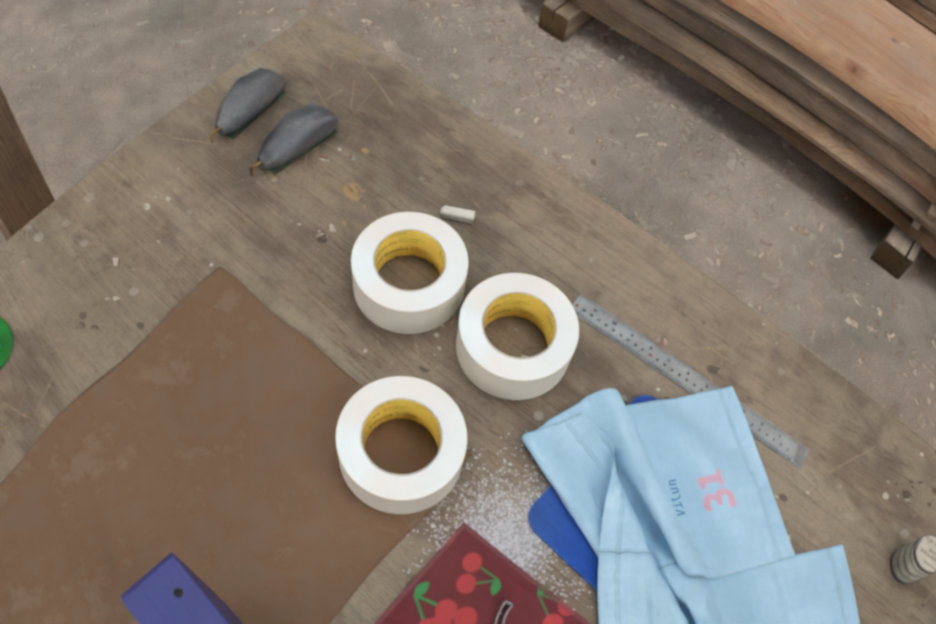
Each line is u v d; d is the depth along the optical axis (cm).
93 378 82.9
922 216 189.2
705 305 95.1
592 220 99.6
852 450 87.4
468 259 95.0
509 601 76.1
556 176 102.5
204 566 74.4
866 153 193.5
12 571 71.3
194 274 90.5
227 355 85.9
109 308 87.3
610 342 91.4
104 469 78.1
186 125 101.2
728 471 83.8
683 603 76.1
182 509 77.1
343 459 76.3
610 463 82.1
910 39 212.8
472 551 78.2
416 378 81.2
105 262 90.1
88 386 82.4
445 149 102.9
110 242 91.5
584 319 92.4
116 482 77.5
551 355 84.2
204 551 75.3
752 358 92.2
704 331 93.3
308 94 105.6
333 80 107.2
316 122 97.8
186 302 88.5
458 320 90.9
